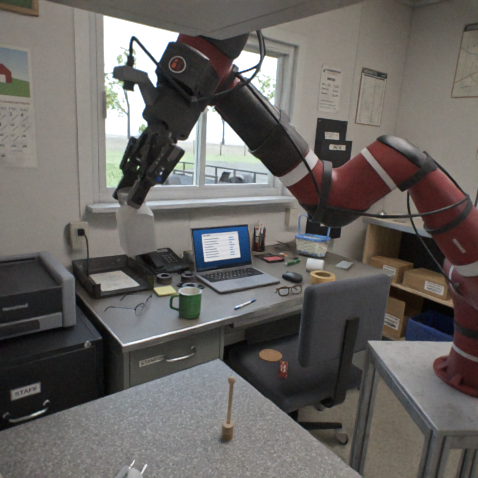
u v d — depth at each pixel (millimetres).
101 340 1330
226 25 226
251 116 734
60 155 1696
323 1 182
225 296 1669
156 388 763
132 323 1379
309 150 791
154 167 533
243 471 585
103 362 1469
